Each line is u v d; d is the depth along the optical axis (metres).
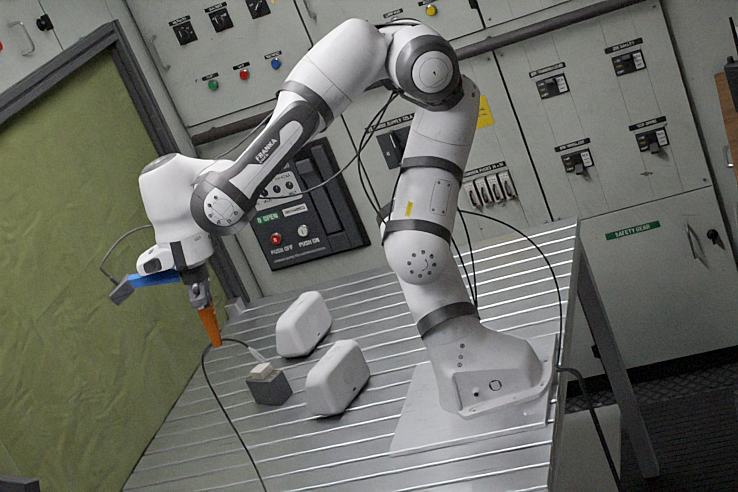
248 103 3.180
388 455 2.084
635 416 2.863
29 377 2.175
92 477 2.275
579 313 3.262
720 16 2.836
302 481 2.107
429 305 2.018
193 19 3.102
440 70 1.794
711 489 2.828
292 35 3.064
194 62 3.158
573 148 3.047
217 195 1.774
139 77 2.757
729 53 2.872
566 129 3.027
